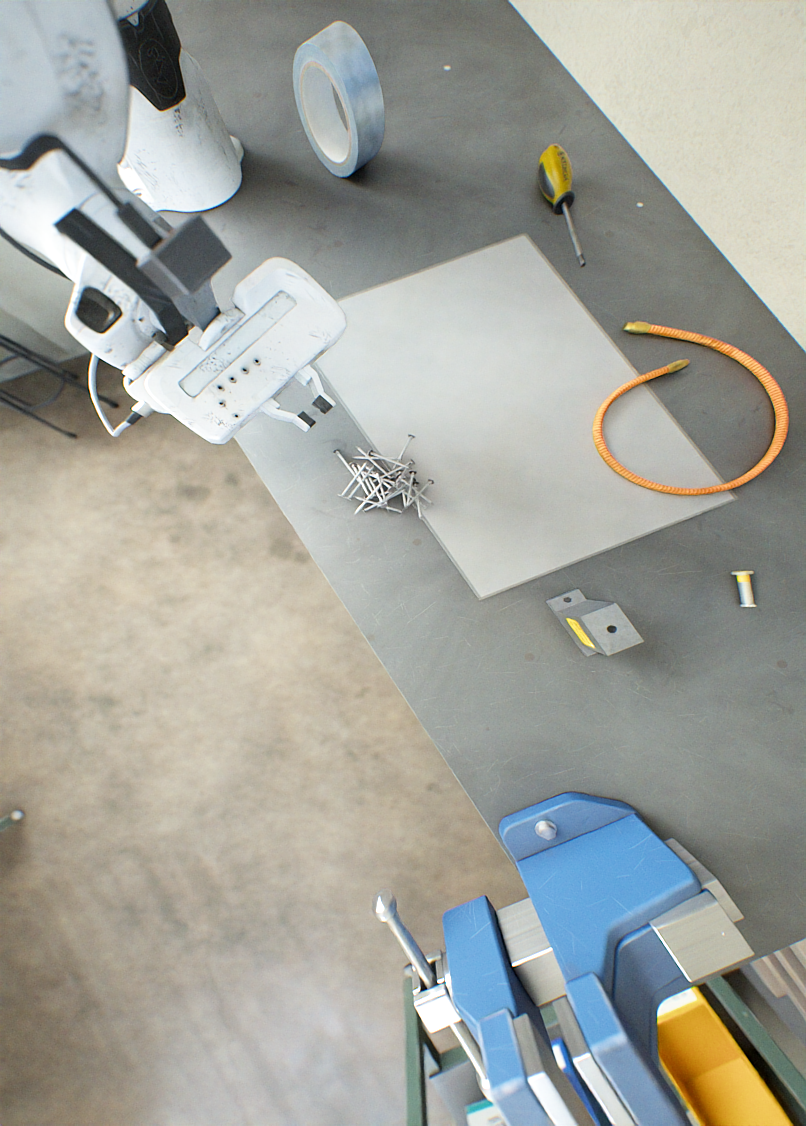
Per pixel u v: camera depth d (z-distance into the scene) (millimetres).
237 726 1187
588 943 256
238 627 1219
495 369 407
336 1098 1077
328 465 399
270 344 270
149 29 303
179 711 1192
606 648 323
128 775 1172
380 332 412
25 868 1145
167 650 1212
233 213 431
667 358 411
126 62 159
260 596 1230
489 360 408
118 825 1157
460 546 387
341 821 1156
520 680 375
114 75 158
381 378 407
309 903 1132
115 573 1239
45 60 138
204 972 1113
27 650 1214
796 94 319
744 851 358
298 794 1165
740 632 379
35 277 1038
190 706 1194
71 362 1319
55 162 176
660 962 258
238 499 1264
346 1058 1088
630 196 432
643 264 423
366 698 1194
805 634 379
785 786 364
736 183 382
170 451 1283
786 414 393
